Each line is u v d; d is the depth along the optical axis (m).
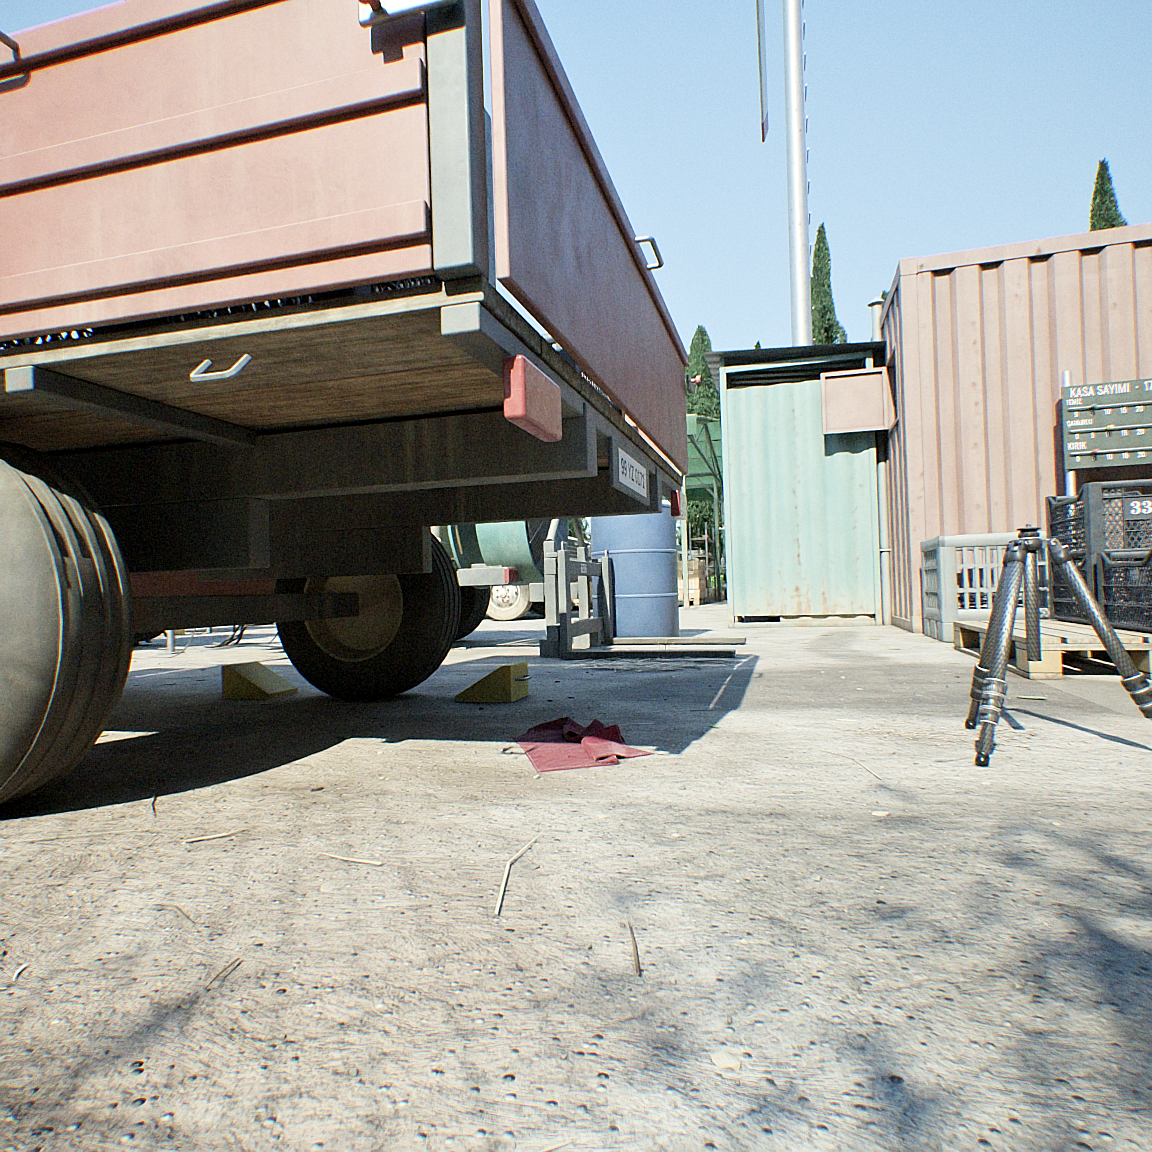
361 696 2.492
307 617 2.205
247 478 1.462
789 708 2.084
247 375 1.103
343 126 0.871
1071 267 4.685
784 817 1.115
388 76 0.842
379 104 0.853
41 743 1.187
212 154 0.923
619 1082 0.532
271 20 0.900
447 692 2.635
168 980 0.695
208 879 0.940
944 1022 0.593
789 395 6.078
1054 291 4.713
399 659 2.427
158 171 0.945
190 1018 0.630
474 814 1.179
